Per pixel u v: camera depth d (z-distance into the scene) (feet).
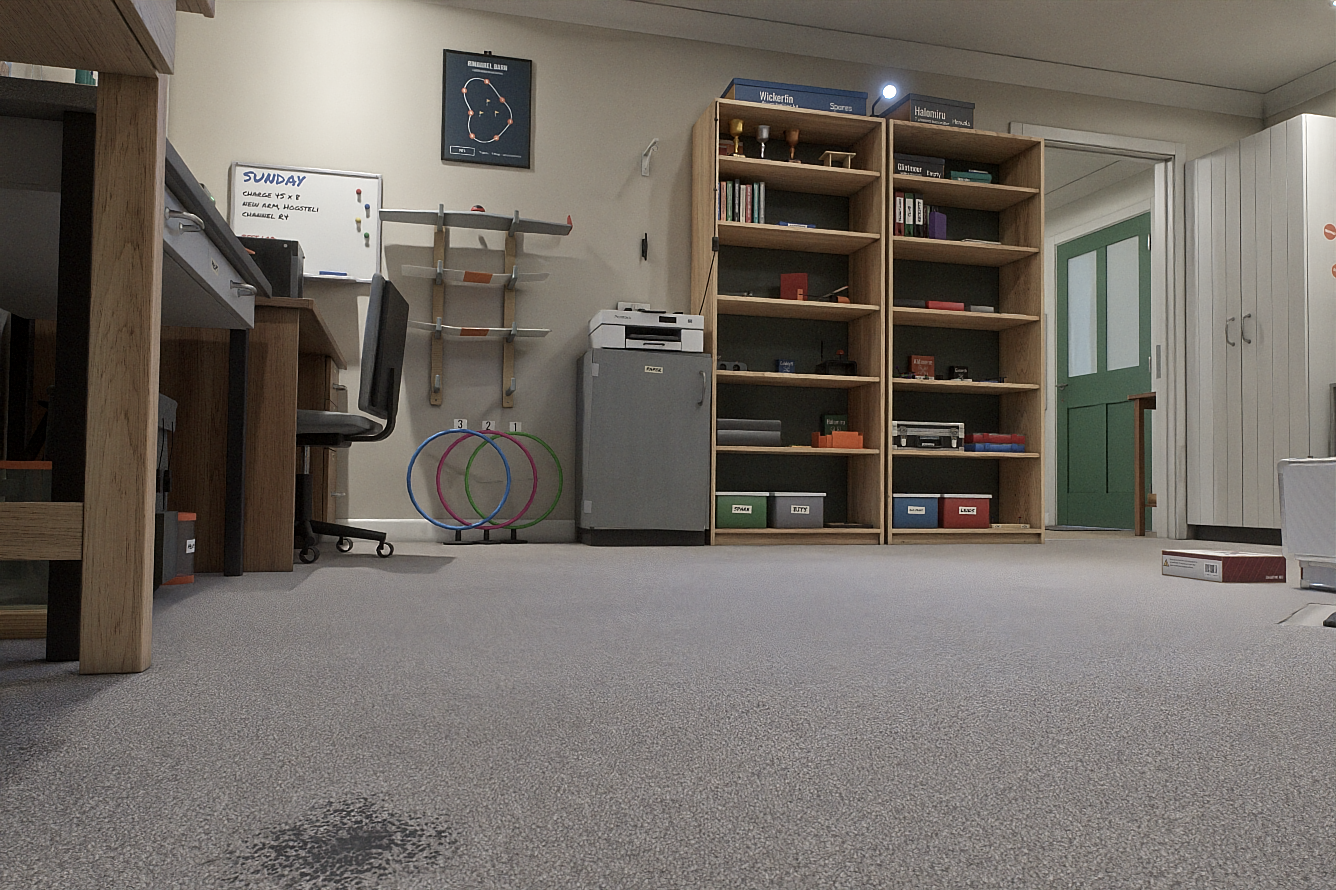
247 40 12.791
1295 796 2.455
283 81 12.894
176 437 8.248
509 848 2.041
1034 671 4.134
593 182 13.968
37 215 4.658
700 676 3.940
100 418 3.862
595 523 12.503
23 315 7.468
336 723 3.094
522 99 13.712
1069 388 22.179
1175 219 16.602
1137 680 3.961
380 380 9.731
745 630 5.242
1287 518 7.954
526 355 13.641
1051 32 14.723
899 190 14.644
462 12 13.544
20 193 4.305
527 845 2.059
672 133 14.304
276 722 3.098
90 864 1.930
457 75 13.481
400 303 10.422
